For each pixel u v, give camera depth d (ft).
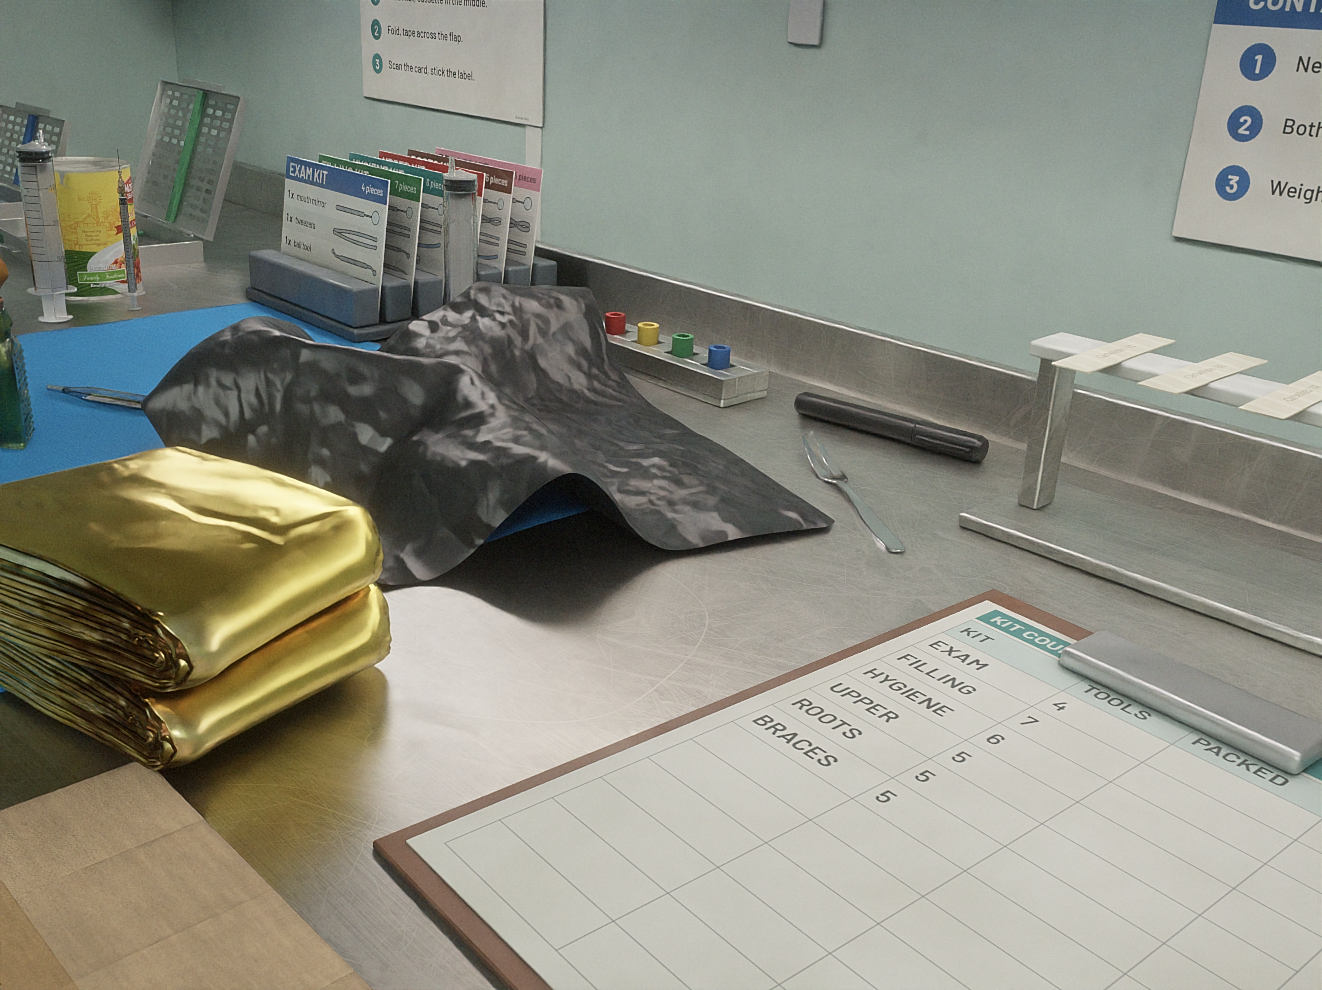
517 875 1.279
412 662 1.688
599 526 2.136
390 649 1.610
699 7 3.295
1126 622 1.896
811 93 3.101
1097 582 2.022
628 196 3.644
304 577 1.471
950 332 2.971
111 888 1.229
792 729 1.555
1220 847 1.376
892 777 1.470
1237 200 2.425
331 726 1.537
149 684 1.364
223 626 1.360
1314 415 1.838
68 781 1.410
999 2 2.697
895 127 2.952
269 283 3.350
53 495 1.570
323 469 2.189
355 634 1.564
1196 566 2.033
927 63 2.854
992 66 2.742
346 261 3.224
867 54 2.962
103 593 1.368
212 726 1.396
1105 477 2.473
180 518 1.529
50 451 2.333
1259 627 1.870
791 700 1.619
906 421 2.584
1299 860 1.362
